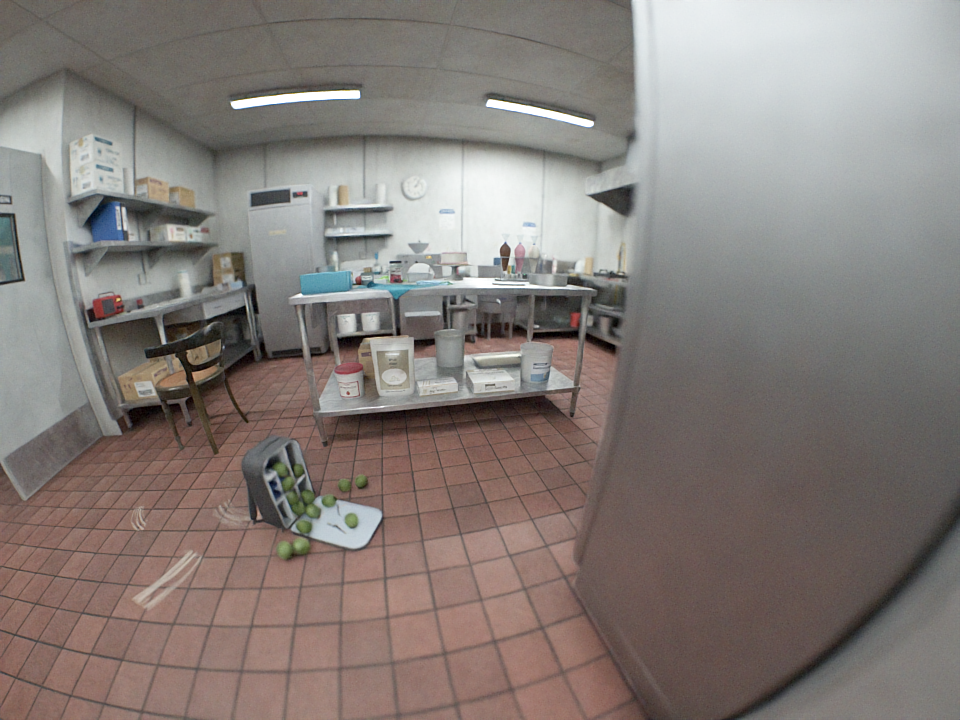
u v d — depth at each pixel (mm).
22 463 846
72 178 970
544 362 2086
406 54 1702
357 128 2998
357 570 1024
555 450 1815
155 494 1193
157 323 1545
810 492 296
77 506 954
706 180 398
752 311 372
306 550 1045
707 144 375
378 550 1122
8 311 778
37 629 387
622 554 708
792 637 280
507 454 1776
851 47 130
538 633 828
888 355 201
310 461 1630
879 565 193
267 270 2951
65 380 1250
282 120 2456
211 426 1893
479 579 1025
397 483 1512
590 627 835
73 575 640
